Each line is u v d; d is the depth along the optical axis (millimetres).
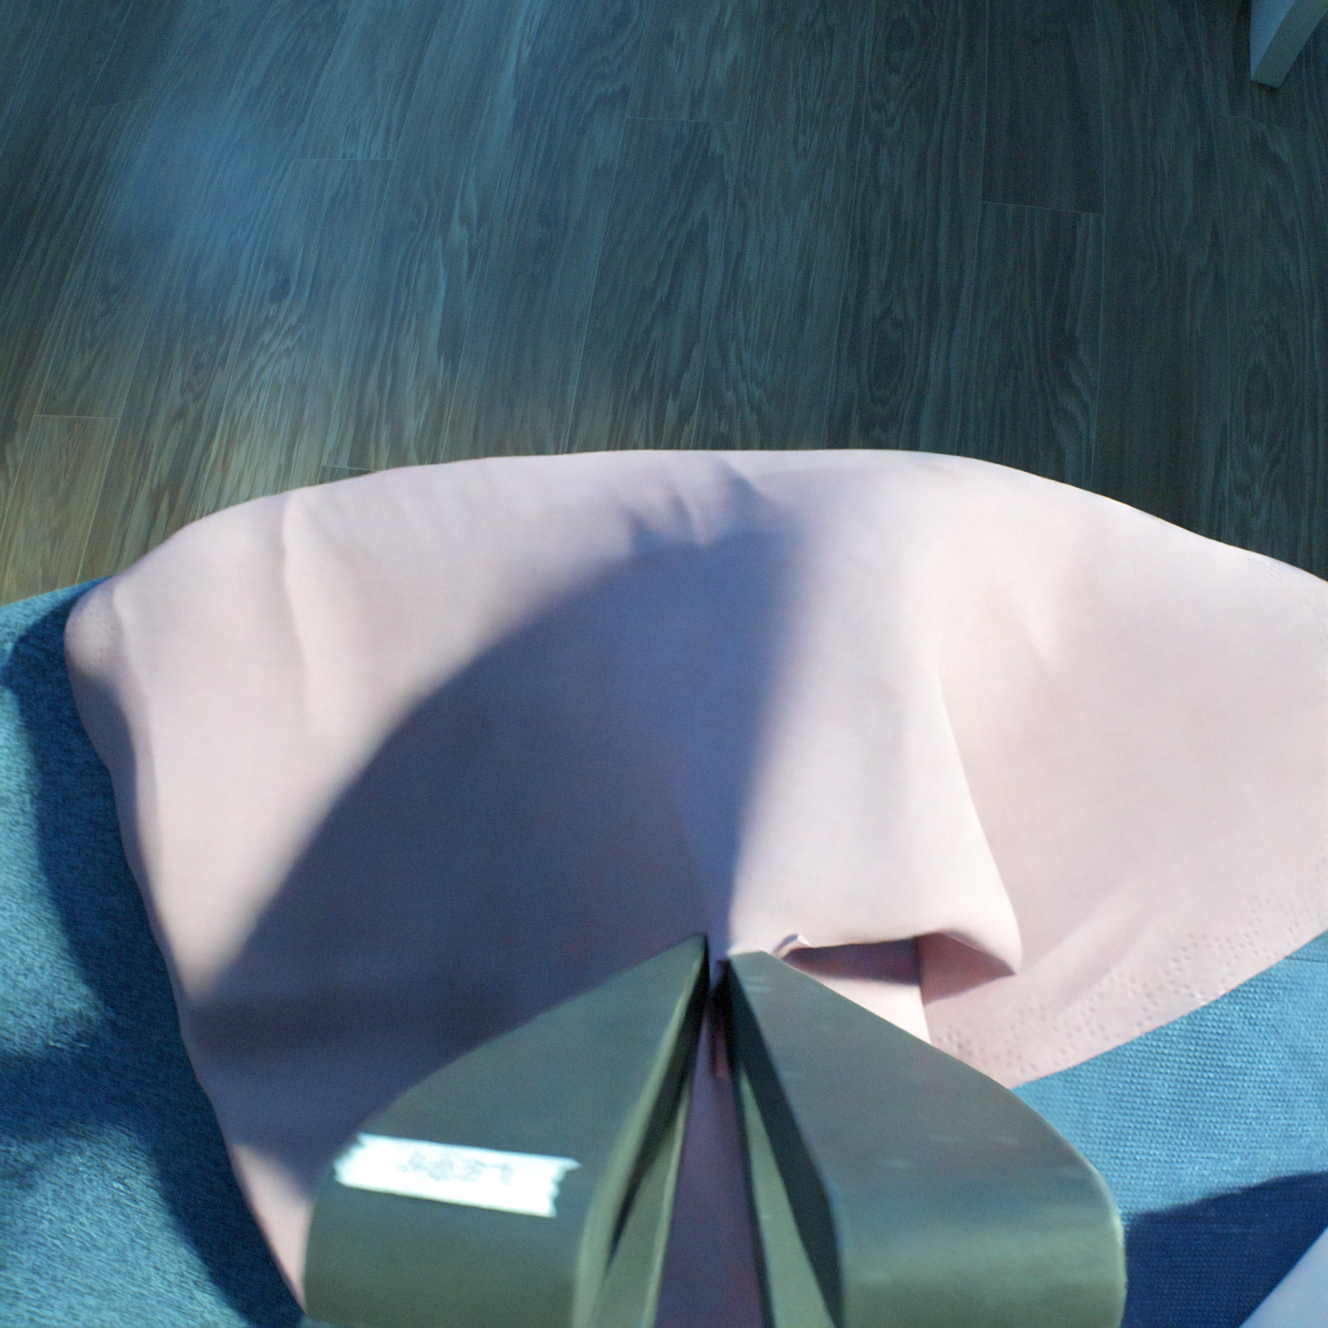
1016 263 1126
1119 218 1123
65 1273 197
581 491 217
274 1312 191
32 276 1298
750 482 200
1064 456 1079
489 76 1258
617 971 177
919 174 1161
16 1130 204
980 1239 63
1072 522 202
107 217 1298
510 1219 65
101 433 1228
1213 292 1093
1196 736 190
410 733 208
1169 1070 179
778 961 123
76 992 208
